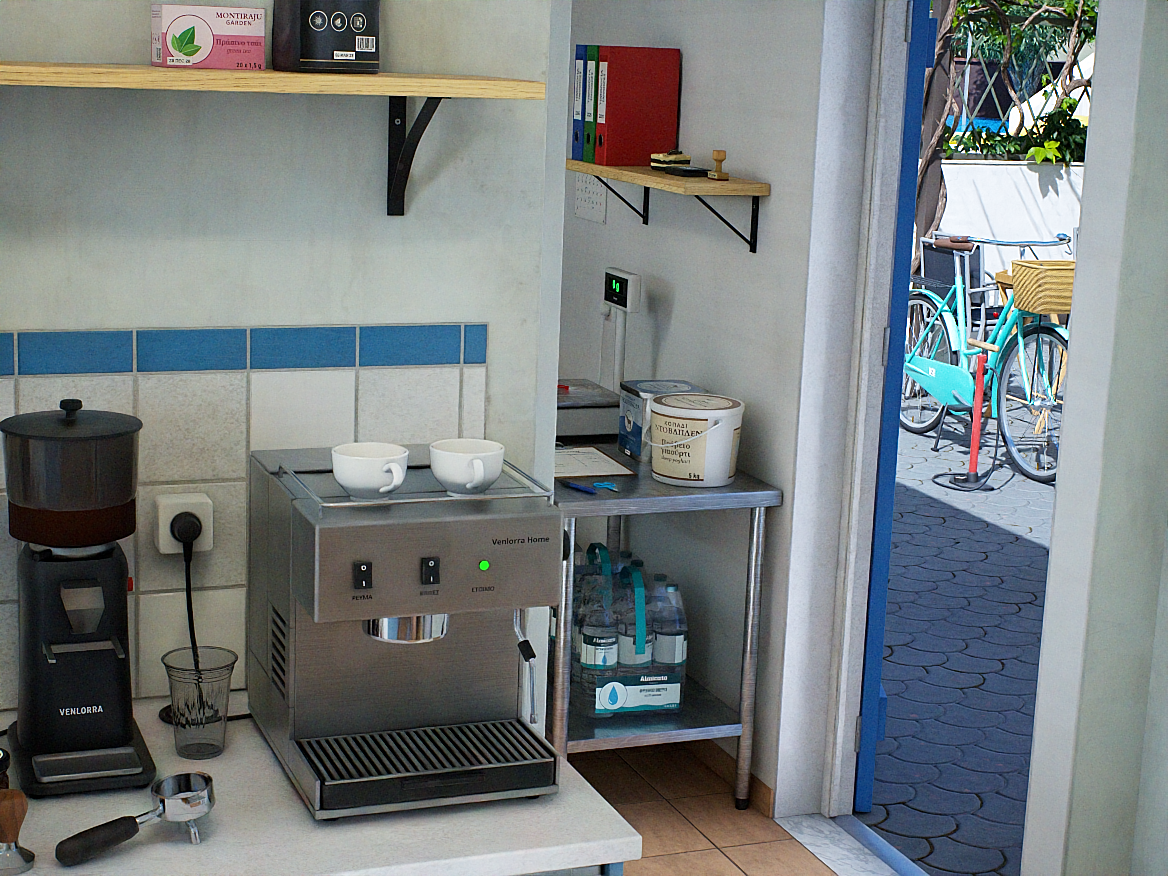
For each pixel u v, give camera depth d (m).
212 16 2.364
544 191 2.832
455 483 2.287
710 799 4.720
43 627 2.329
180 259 2.527
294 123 2.545
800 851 4.436
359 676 2.347
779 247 4.474
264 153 2.539
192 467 2.579
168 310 2.535
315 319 2.609
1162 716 3.230
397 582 2.206
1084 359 3.164
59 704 2.346
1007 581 6.787
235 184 2.534
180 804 2.133
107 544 2.355
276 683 2.406
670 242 5.054
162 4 2.337
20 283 2.460
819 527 4.503
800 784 4.628
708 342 4.857
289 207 2.566
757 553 4.528
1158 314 3.112
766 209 4.529
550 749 2.331
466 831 2.229
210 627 2.633
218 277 2.550
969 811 4.711
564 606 4.375
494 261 2.685
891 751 5.098
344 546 2.174
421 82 2.330
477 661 2.400
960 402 8.859
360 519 2.185
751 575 4.542
